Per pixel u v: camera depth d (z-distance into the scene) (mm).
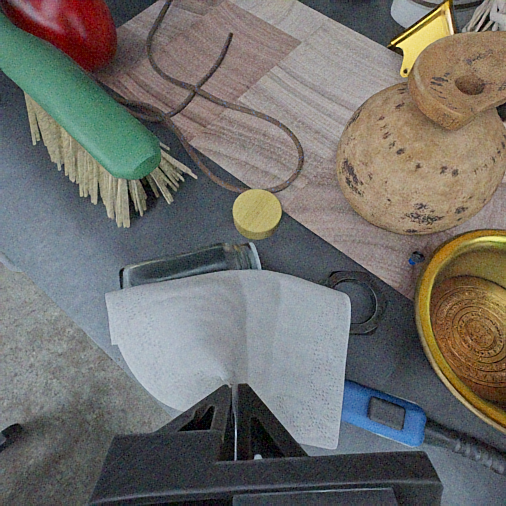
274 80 345
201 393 154
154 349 160
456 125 181
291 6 392
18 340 1066
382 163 213
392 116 213
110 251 268
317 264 269
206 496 84
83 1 281
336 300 230
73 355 1053
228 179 298
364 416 207
